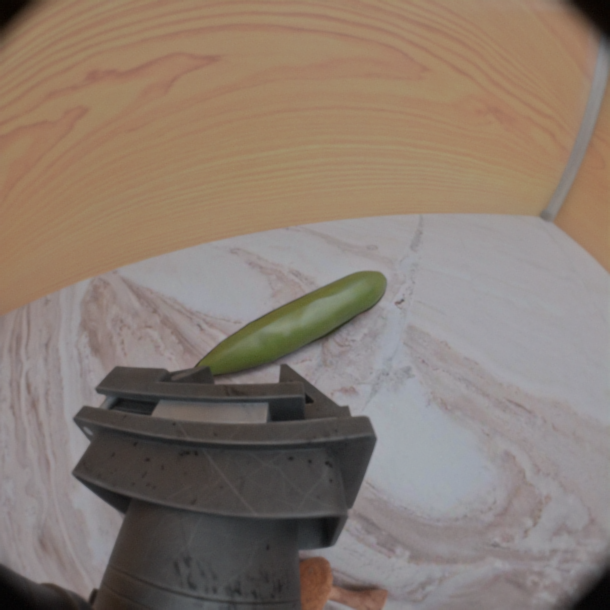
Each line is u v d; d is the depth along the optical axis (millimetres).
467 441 112
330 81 166
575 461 71
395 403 139
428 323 182
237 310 202
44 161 123
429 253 252
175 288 228
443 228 297
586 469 61
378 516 91
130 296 224
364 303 162
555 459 80
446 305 195
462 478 96
